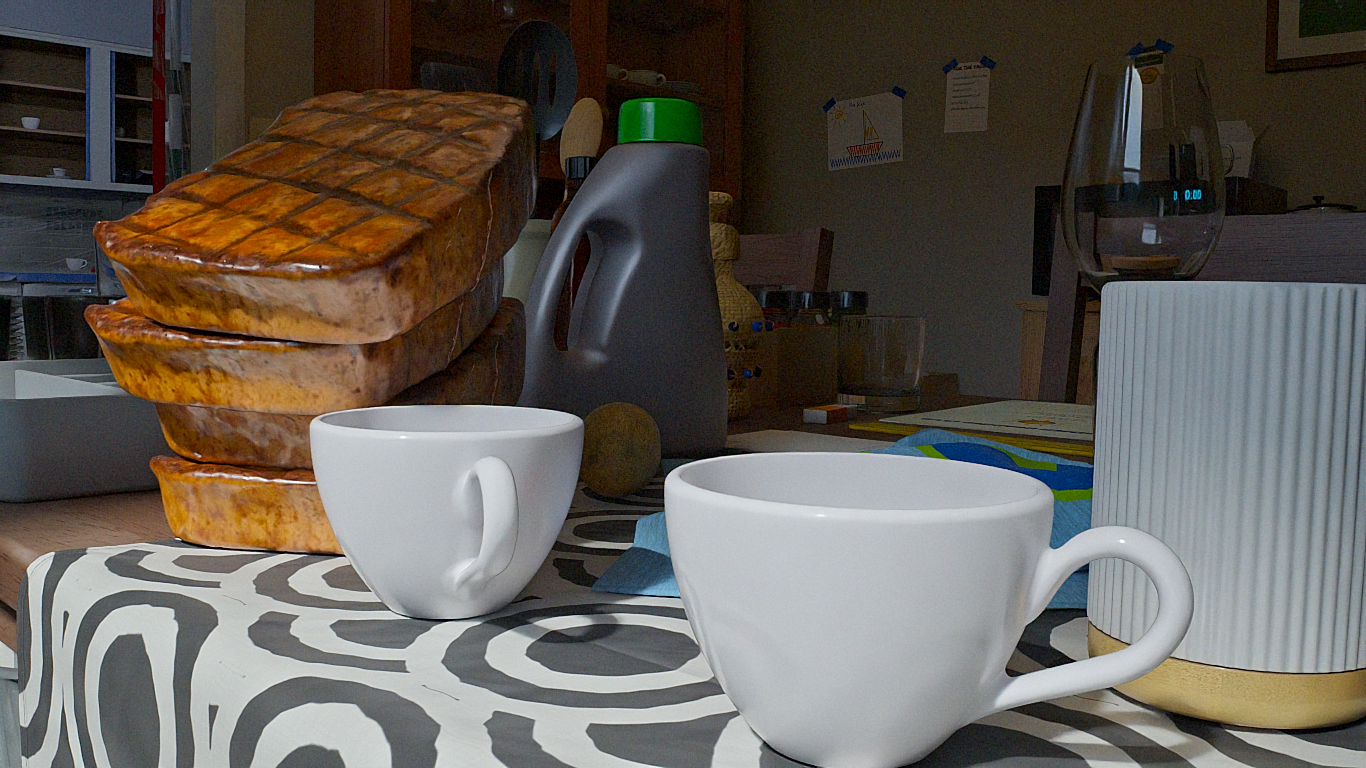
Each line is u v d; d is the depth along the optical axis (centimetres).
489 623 35.0
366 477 32.7
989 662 23.2
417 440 32.2
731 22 327.5
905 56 342.7
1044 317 265.8
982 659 22.9
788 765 24.6
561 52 92.9
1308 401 25.5
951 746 25.8
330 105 49.6
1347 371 25.4
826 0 361.9
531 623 35.1
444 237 39.6
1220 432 26.2
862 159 354.7
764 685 23.3
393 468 32.4
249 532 43.4
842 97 359.2
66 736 38.1
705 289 70.7
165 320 39.7
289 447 43.1
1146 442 27.6
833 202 363.2
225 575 39.9
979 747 25.8
